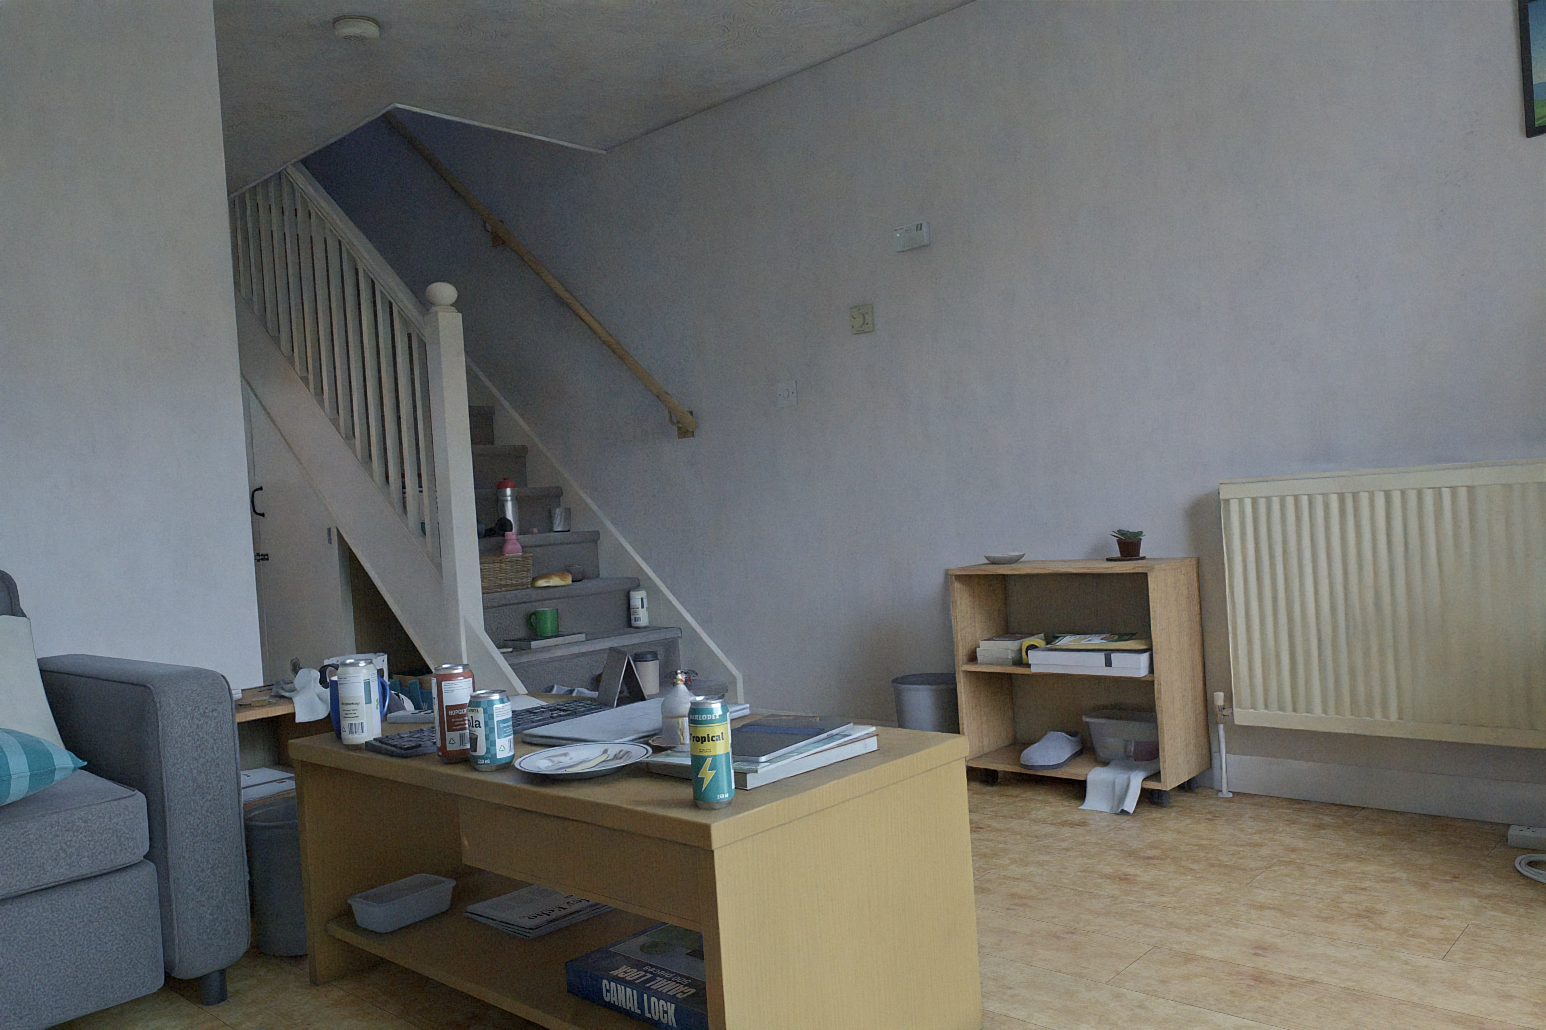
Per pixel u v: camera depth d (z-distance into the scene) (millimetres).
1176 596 2919
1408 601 2625
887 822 1618
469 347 5277
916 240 3541
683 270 4294
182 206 2872
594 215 4625
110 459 2729
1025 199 3318
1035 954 2035
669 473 4408
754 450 4099
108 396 2731
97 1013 2058
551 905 2065
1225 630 2995
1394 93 2661
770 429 4041
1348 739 2806
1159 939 2064
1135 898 2274
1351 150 2729
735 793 1503
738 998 1391
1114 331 3156
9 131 2605
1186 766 2920
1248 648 2876
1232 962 1945
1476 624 2536
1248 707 2882
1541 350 2496
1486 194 2549
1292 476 2777
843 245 3776
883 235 3665
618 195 4519
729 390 4166
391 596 4109
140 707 1996
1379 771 2756
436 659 3928
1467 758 2635
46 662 2438
